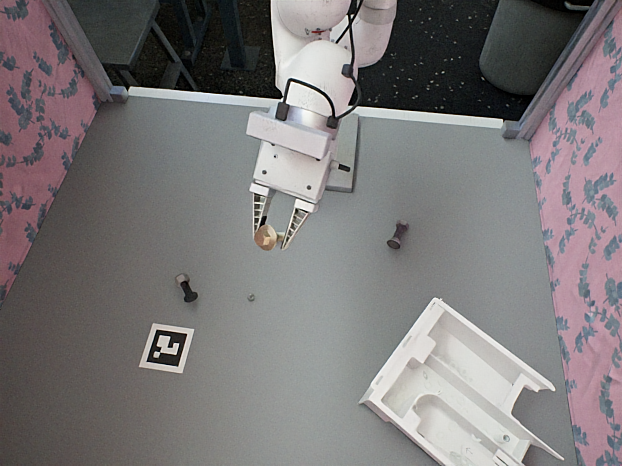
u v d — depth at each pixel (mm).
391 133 929
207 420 658
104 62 1467
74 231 819
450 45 2232
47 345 715
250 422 656
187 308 744
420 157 897
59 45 822
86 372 694
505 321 728
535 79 1951
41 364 701
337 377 687
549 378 683
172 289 761
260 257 790
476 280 764
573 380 659
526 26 1758
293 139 439
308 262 784
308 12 454
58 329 728
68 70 856
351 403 668
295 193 526
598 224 640
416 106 2029
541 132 860
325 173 509
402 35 2273
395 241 773
